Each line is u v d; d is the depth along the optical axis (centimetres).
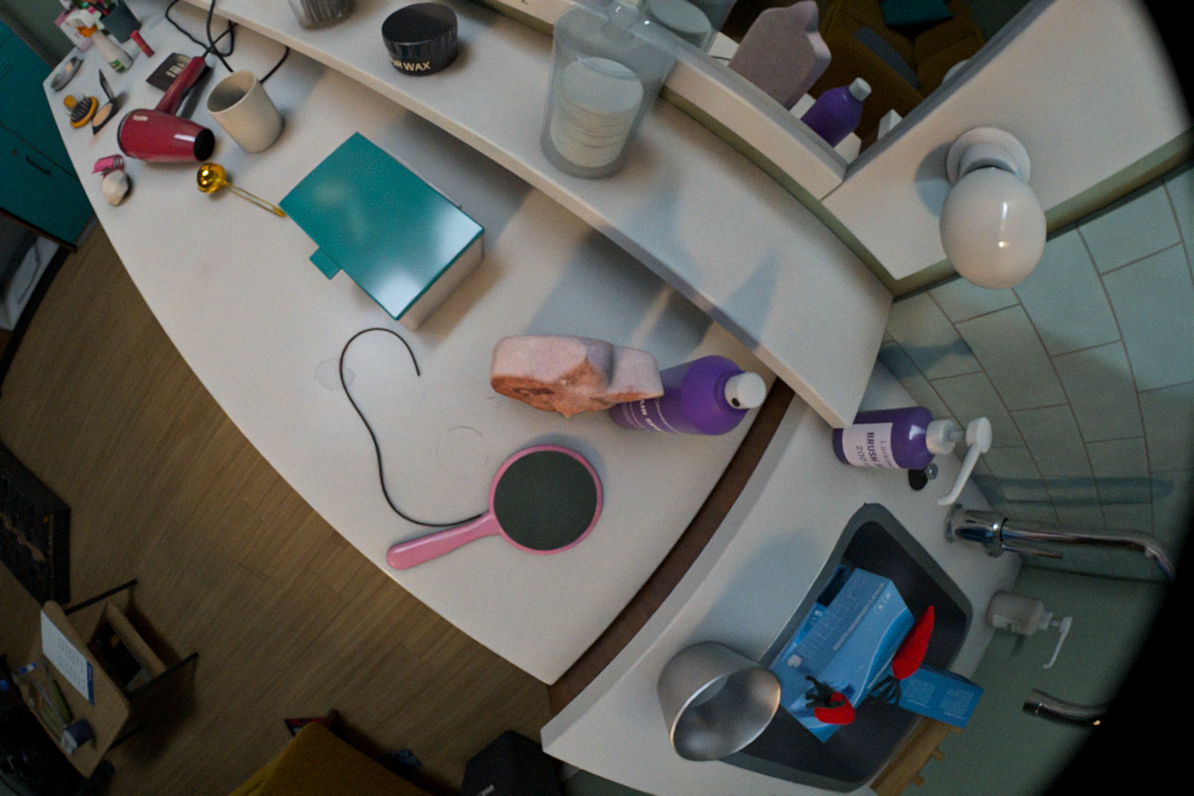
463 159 47.1
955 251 11.3
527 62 32.0
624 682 26.5
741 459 37.5
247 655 95.0
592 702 26.6
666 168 29.3
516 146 29.6
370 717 91.4
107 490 106.4
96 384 116.2
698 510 37.7
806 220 28.6
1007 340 17.6
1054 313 12.3
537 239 44.5
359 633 99.5
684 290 28.4
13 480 90.0
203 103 51.1
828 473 30.6
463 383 40.9
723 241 27.9
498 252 44.2
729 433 39.5
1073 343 11.3
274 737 86.2
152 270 44.0
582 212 29.5
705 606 28.1
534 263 43.9
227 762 79.9
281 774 53.3
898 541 28.2
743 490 33.5
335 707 91.8
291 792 49.3
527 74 31.6
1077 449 12.7
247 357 41.3
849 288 27.2
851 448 28.4
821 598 34.8
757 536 29.5
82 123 51.3
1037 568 22.0
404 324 39.1
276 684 92.7
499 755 80.0
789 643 29.5
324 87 50.6
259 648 96.1
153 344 120.4
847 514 29.5
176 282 43.6
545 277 43.5
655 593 33.4
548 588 35.9
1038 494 19.0
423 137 47.9
